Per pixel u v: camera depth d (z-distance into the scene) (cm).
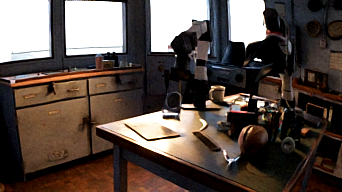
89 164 273.4
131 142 91.0
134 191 222.7
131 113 295.7
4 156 283.5
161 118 116.3
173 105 358.0
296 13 226.1
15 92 211.9
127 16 308.1
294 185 60.6
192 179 72.3
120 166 108.7
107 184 234.8
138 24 317.6
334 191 183.9
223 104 142.3
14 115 219.8
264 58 69.5
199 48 122.9
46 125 237.7
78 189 227.1
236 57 281.2
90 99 259.0
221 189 64.6
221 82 288.0
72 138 258.1
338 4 185.0
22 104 218.6
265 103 121.2
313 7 203.5
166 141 90.2
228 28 318.3
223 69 281.4
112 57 298.2
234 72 270.6
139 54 330.6
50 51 280.9
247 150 75.0
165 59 328.4
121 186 112.1
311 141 85.6
